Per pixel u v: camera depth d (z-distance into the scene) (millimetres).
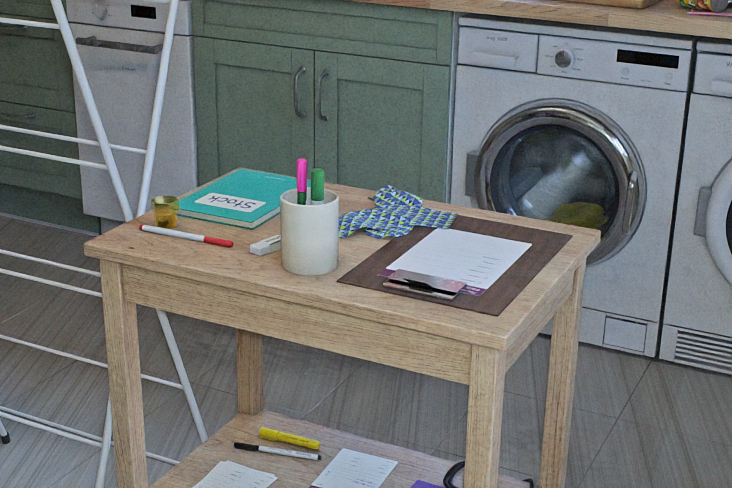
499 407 1450
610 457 2535
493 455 1464
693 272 2836
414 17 2923
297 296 1493
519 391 2815
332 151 3166
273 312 1550
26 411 2687
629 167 2779
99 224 3753
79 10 3390
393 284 1492
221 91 3281
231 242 1628
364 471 1924
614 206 2846
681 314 2886
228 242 1627
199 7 3212
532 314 1456
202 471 1918
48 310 3218
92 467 2467
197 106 3327
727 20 2576
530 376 2890
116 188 1783
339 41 3045
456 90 2969
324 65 3089
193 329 3117
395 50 2978
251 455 1967
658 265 2872
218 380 2846
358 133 3119
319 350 3009
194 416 2116
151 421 2654
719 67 2642
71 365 2908
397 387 2825
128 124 3451
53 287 3368
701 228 2759
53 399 2743
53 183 3689
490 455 1455
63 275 3453
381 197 1817
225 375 2871
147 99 3387
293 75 3144
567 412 1798
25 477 2425
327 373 2889
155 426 2633
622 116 2790
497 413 1446
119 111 3450
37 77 3583
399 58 2981
